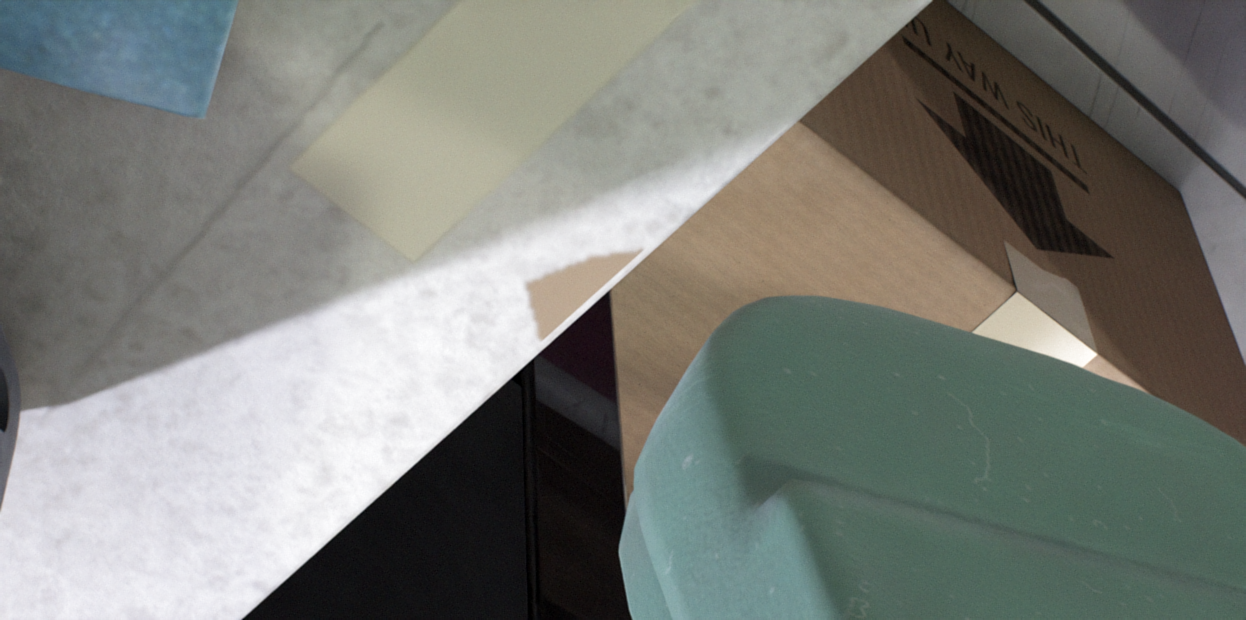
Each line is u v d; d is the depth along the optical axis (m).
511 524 0.786
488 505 0.783
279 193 0.432
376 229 0.435
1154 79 1.521
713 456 0.135
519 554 0.778
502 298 0.443
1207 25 1.505
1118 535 0.142
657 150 0.431
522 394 0.843
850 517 0.128
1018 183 1.364
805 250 1.247
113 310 0.442
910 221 1.241
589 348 0.890
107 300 0.441
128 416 0.452
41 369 0.447
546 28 0.419
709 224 1.238
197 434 0.454
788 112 0.428
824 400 0.139
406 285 0.441
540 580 0.776
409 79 0.422
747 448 0.134
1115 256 1.395
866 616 0.121
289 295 0.441
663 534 0.135
